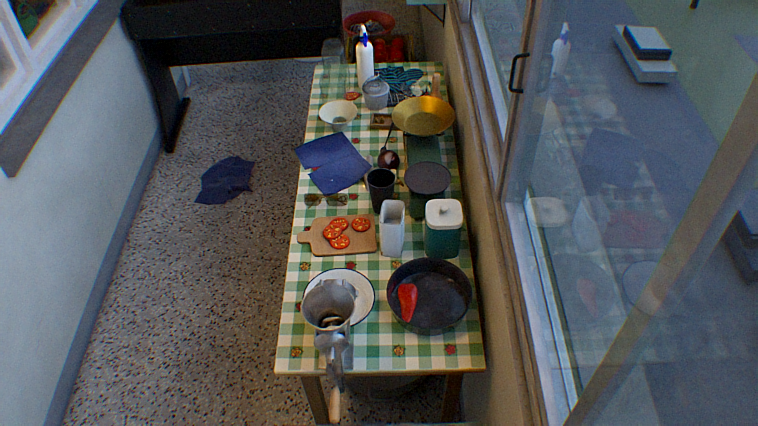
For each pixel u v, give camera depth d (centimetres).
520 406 108.9
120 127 268.4
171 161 312.0
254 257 263.5
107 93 254.7
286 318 149.8
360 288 154.6
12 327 181.3
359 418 209.1
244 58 315.1
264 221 278.9
